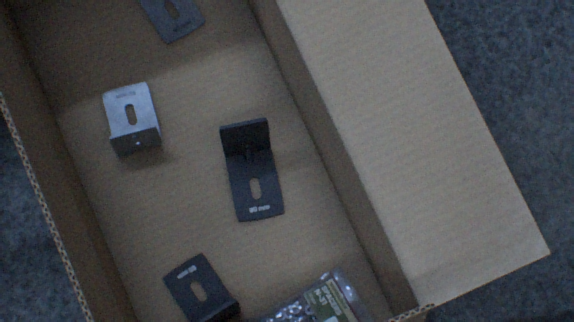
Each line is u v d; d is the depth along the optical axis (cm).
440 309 119.5
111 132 123.6
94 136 124.0
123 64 125.9
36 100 108.5
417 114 105.1
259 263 120.4
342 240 120.9
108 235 121.4
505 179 103.1
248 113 124.4
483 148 103.8
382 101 105.7
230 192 122.3
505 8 127.3
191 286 119.9
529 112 124.4
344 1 108.0
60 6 127.6
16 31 120.9
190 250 120.8
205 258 120.2
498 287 119.9
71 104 124.9
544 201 122.0
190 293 119.3
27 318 119.9
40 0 127.2
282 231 121.2
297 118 124.2
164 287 120.0
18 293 120.5
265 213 121.2
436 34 106.3
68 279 120.8
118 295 107.5
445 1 127.6
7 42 106.7
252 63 125.7
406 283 103.3
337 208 121.7
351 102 106.0
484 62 125.8
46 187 96.3
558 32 126.5
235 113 124.4
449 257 102.3
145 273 120.3
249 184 122.0
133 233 121.4
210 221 121.5
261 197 121.6
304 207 121.8
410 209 103.5
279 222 121.4
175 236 121.2
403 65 106.1
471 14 127.2
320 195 122.1
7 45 106.2
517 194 102.7
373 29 107.1
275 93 124.9
